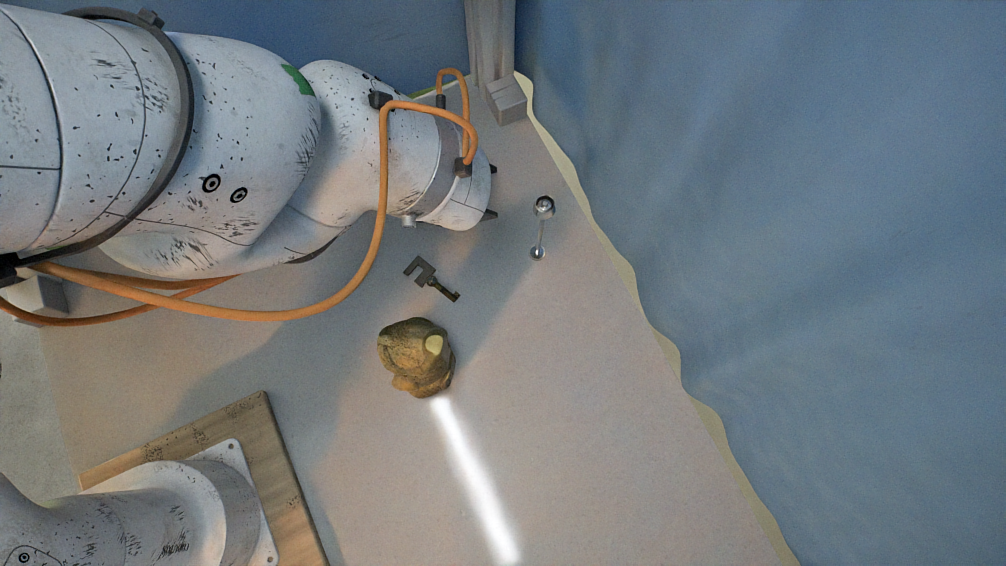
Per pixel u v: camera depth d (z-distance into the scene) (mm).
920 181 239
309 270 620
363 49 586
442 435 570
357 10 535
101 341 596
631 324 604
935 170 230
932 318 252
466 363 591
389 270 620
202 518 463
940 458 291
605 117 505
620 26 410
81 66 168
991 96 194
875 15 218
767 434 478
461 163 368
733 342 453
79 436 567
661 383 586
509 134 670
